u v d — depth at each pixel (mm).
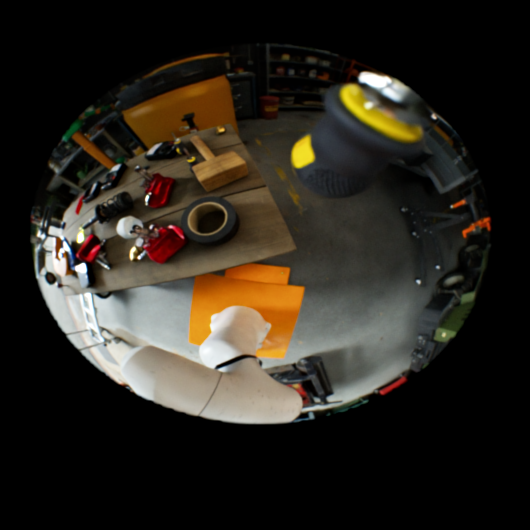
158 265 306
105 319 884
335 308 967
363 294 984
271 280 1035
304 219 1169
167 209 345
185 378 75
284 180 1273
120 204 300
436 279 935
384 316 901
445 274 931
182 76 298
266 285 431
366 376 642
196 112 665
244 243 318
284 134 1480
